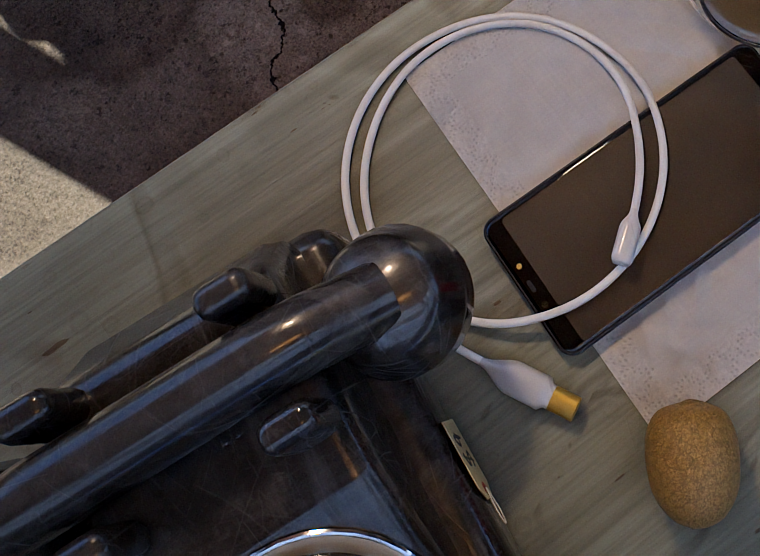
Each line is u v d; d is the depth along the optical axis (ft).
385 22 1.523
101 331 1.401
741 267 1.382
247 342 0.994
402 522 1.078
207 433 0.995
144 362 1.087
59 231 4.041
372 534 1.061
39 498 0.957
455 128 1.464
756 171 1.393
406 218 1.429
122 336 1.185
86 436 0.976
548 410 1.310
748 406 1.329
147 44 4.274
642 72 1.476
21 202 4.086
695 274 1.382
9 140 4.171
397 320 1.068
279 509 1.050
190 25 4.291
